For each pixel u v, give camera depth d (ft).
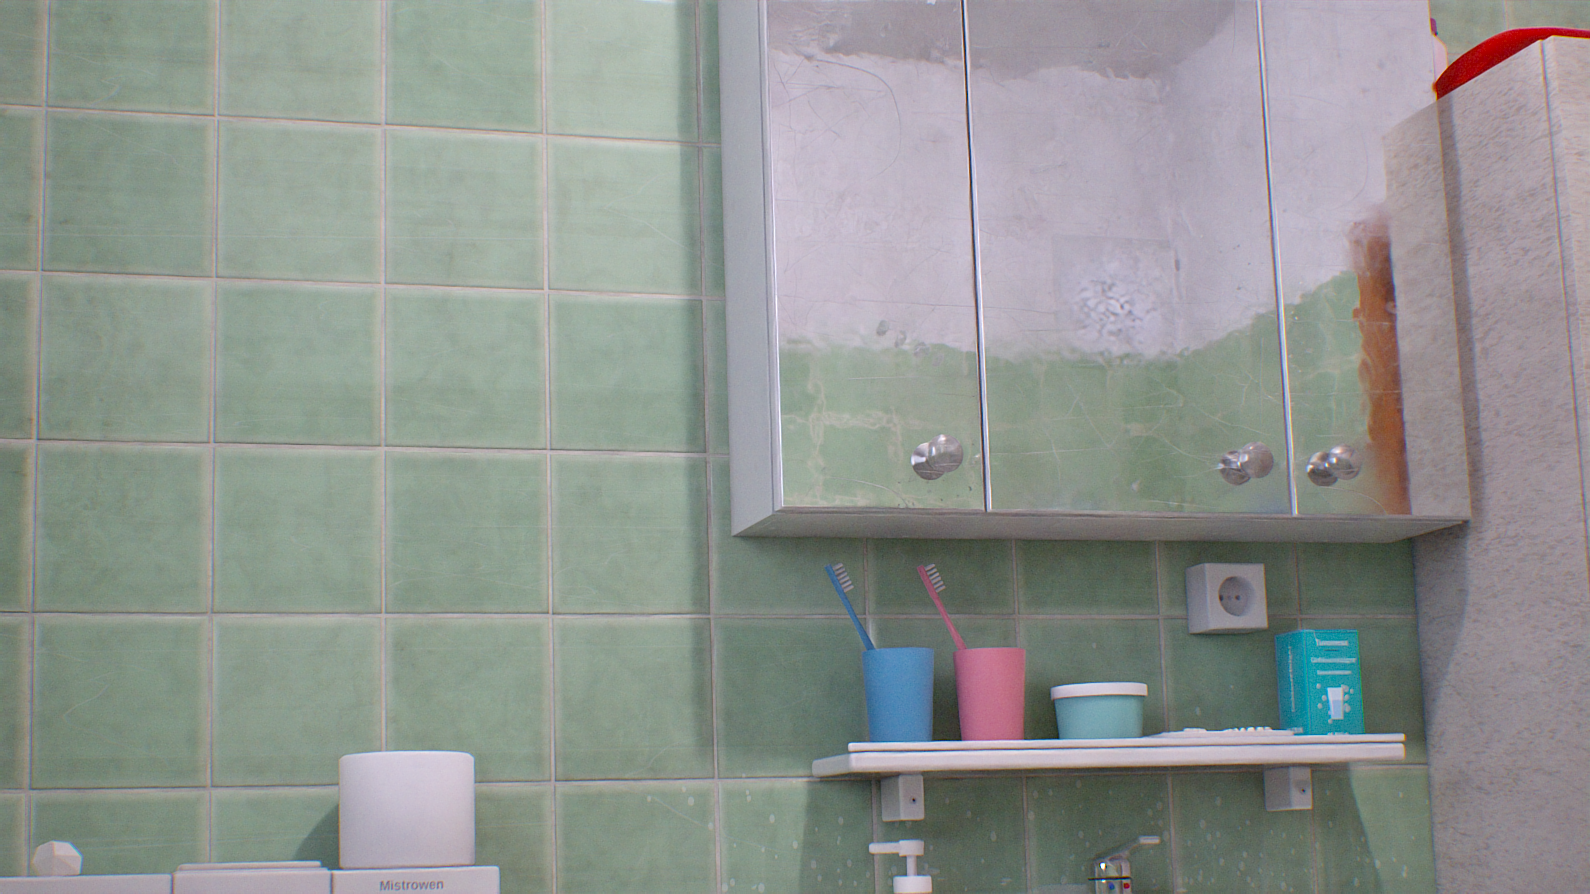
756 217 7.230
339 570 7.081
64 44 7.122
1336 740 7.450
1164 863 7.658
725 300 7.563
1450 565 7.867
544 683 7.196
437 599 7.149
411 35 7.433
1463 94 7.842
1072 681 7.678
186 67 7.213
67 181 7.053
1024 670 7.638
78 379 6.963
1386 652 8.016
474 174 7.411
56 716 6.781
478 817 7.069
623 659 7.276
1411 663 8.035
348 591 7.078
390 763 6.622
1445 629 7.888
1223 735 7.410
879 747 7.025
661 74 7.643
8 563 6.817
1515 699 7.488
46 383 6.934
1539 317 7.405
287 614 7.022
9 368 6.913
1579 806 7.149
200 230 7.140
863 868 7.373
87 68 7.129
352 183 7.297
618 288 7.480
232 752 6.901
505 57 7.507
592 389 7.397
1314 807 7.843
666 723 7.279
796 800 7.352
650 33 7.657
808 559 7.498
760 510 7.122
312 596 7.045
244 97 7.249
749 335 7.280
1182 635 7.814
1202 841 7.708
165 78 7.189
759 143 7.215
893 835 7.419
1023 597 7.681
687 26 7.697
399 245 7.305
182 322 7.078
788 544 7.489
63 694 6.797
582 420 7.371
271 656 6.981
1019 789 7.563
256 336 7.133
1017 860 7.519
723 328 7.553
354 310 7.231
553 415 7.348
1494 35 7.777
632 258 7.509
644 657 7.296
